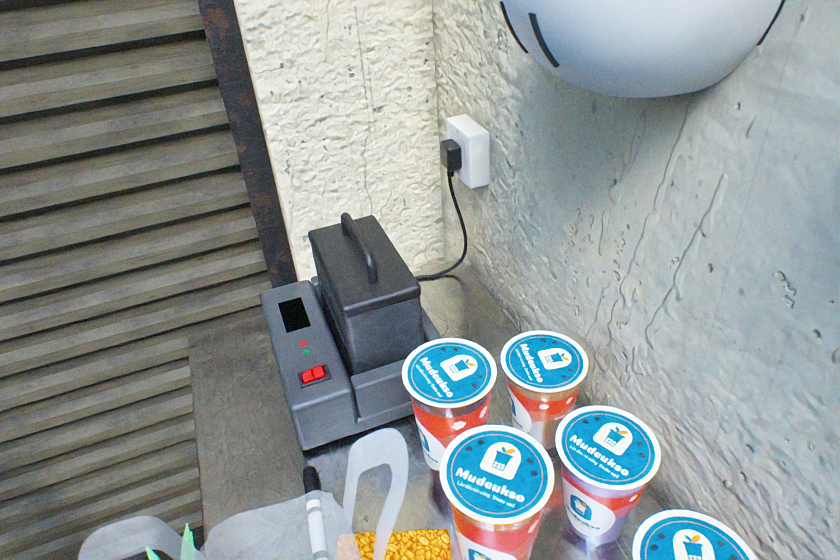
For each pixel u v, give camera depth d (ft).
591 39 1.315
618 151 1.919
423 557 1.986
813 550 1.576
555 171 2.323
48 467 3.985
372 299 2.257
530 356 2.223
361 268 2.425
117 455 4.091
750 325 1.580
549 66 1.503
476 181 2.921
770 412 1.593
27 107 2.836
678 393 1.950
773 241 1.441
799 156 1.317
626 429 1.922
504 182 2.787
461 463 1.697
